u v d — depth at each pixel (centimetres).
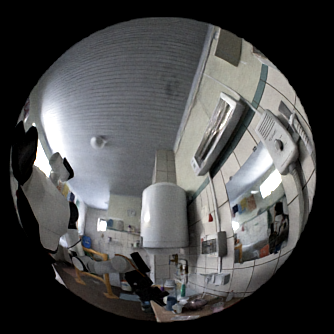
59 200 27.6
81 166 233.7
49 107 101.4
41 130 127.5
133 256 34.7
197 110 111.9
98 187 305.7
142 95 129.8
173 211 92.4
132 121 159.7
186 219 96.5
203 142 71.6
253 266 21.8
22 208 8.6
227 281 29.9
